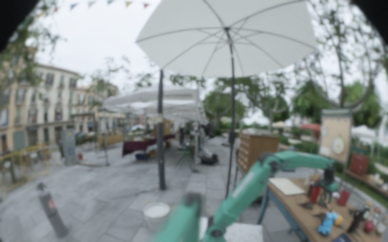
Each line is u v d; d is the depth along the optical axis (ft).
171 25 2.411
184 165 13.000
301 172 10.701
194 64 5.373
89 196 5.950
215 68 5.875
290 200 2.260
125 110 14.872
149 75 41.373
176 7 1.586
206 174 10.674
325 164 1.133
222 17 2.396
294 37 2.128
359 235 0.574
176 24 2.429
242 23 2.626
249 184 1.339
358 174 2.643
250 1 1.256
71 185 6.704
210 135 12.908
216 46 4.310
